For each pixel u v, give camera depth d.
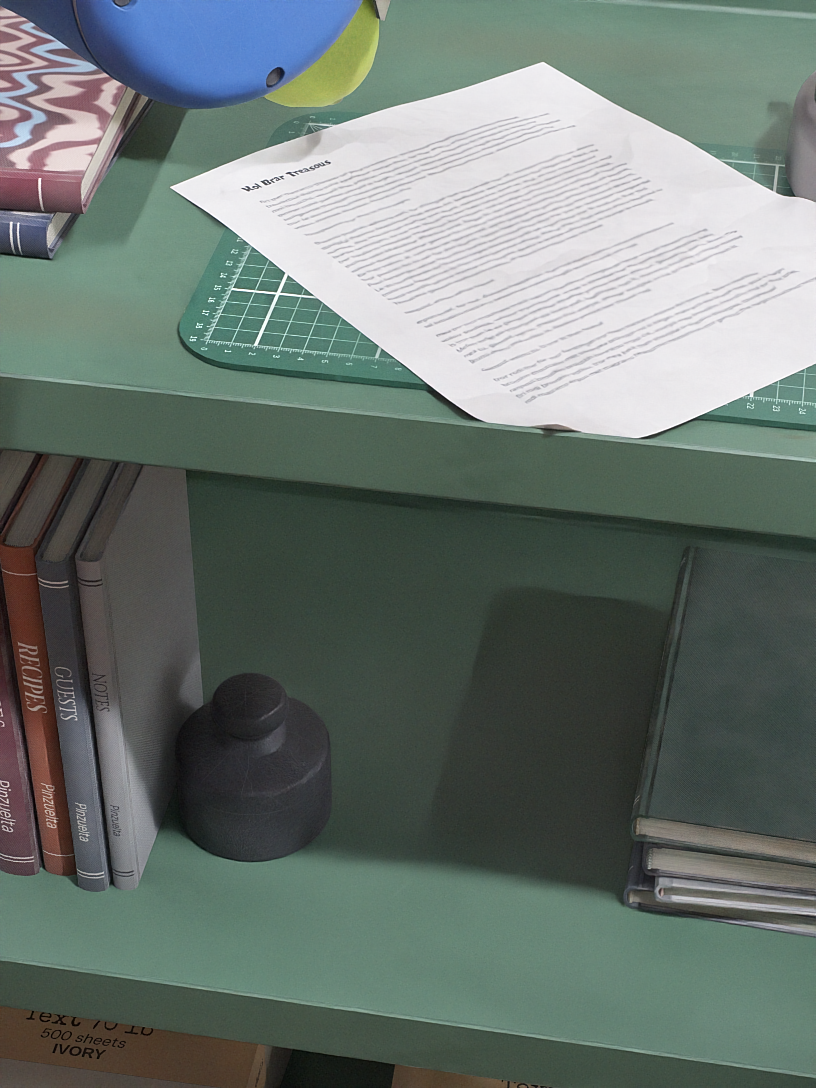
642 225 0.973
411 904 1.129
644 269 0.943
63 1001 1.089
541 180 1.004
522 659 1.277
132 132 1.045
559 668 1.271
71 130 0.974
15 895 1.134
